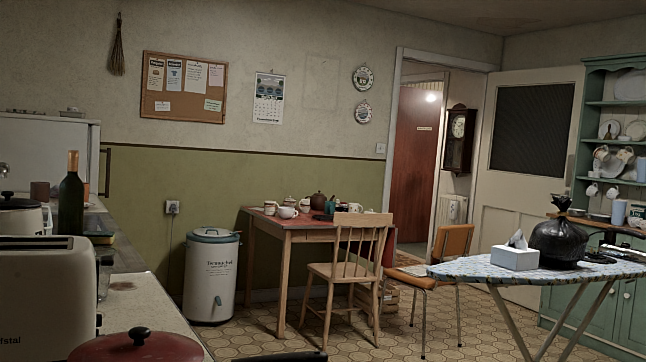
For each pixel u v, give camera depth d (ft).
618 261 7.405
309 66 13.263
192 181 12.204
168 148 11.859
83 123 9.177
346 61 13.746
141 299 4.001
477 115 17.159
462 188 17.666
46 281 2.712
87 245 2.970
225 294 11.445
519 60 15.722
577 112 13.416
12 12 10.163
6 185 8.738
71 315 2.787
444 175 18.462
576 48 14.064
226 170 12.559
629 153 12.027
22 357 2.698
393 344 11.261
